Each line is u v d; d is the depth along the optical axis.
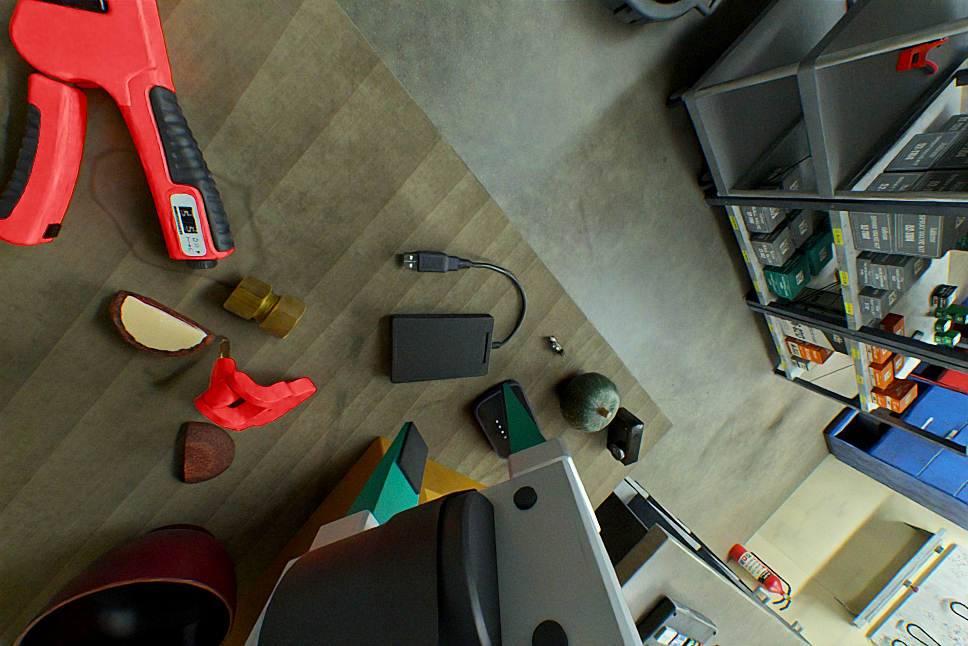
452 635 0.059
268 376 0.297
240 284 0.244
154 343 0.248
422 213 0.297
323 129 0.251
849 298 1.424
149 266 0.242
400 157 0.276
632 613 0.626
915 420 2.670
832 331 1.640
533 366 0.402
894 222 1.116
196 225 0.224
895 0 0.936
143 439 0.279
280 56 0.229
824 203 1.191
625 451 0.463
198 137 0.228
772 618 0.996
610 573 0.072
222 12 0.213
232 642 0.326
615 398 0.406
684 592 0.682
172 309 0.256
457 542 0.066
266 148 0.243
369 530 0.082
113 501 0.286
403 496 0.148
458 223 0.312
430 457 0.393
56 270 0.225
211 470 0.295
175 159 0.210
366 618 0.061
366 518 0.118
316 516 0.351
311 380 0.312
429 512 0.075
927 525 2.671
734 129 1.321
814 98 0.934
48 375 0.242
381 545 0.071
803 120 1.480
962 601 2.379
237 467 0.315
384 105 0.260
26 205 0.195
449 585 0.062
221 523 0.328
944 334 1.854
